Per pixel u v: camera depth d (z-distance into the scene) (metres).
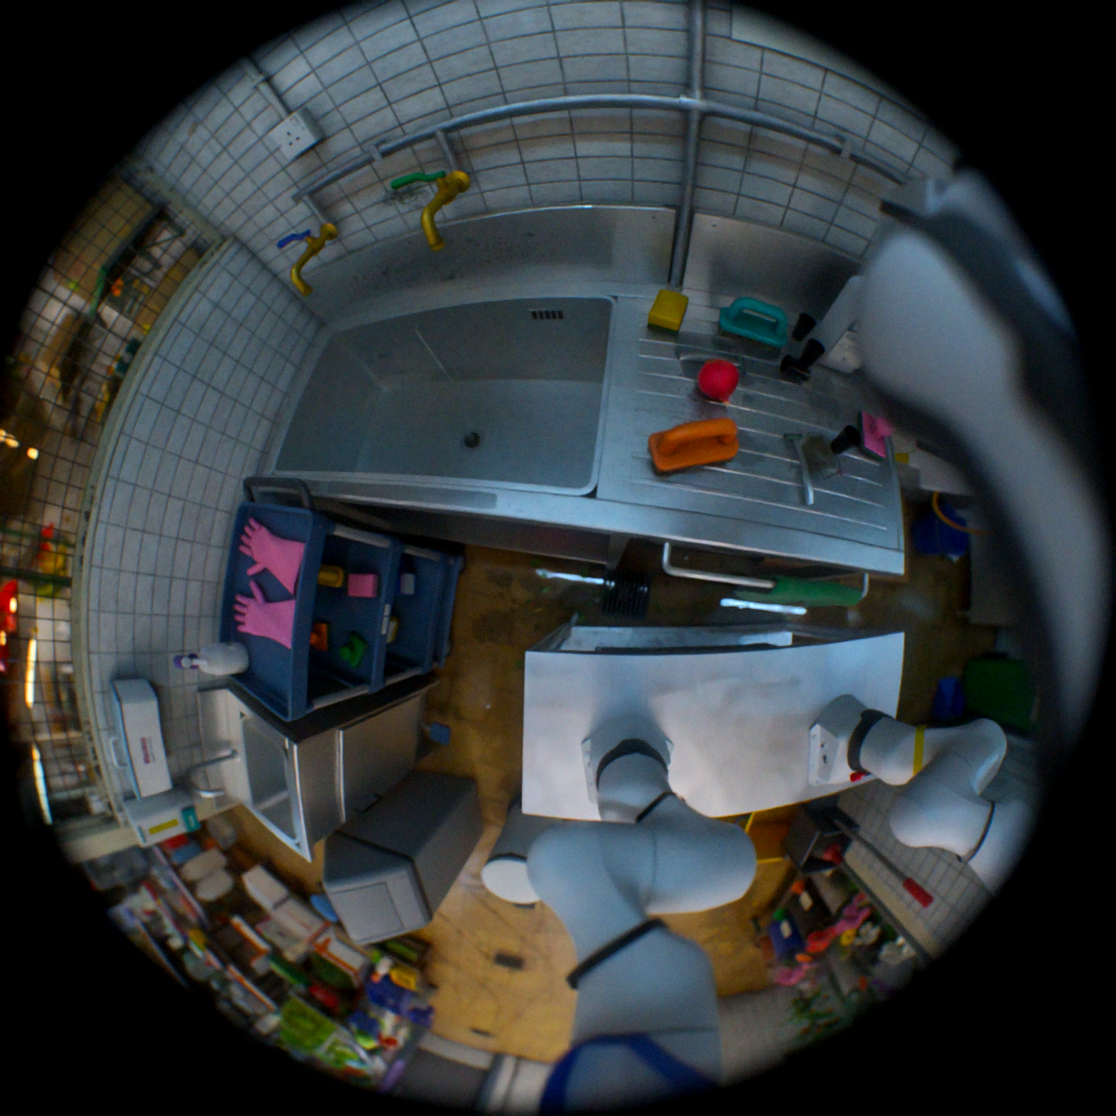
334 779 0.671
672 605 1.252
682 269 0.519
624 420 0.528
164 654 0.424
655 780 0.347
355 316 0.735
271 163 0.205
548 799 0.556
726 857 0.190
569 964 0.912
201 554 0.550
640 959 0.101
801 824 0.652
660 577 1.279
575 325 0.684
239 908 0.804
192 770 0.394
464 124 0.229
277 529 0.628
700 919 0.879
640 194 0.365
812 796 0.439
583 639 1.149
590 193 0.384
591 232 0.463
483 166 0.336
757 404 0.489
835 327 0.380
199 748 0.470
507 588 1.385
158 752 0.294
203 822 1.568
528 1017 0.753
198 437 0.492
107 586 0.280
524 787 0.569
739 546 0.457
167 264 0.306
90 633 0.223
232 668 0.535
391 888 0.569
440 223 0.467
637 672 0.576
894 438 0.742
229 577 0.615
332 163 0.265
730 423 0.395
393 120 0.208
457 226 0.468
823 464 0.446
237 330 0.502
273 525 0.634
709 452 0.448
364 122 0.196
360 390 0.939
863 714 0.381
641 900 0.175
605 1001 0.071
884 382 0.069
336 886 0.477
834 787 0.429
